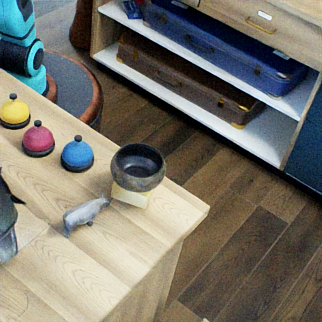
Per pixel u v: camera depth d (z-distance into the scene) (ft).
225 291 6.803
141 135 8.630
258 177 8.334
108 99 9.149
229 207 7.812
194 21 8.027
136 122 8.835
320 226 7.802
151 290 4.403
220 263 7.095
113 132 8.587
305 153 7.555
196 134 8.836
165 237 3.844
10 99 4.401
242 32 7.236
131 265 3.638
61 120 4.555
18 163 4.143
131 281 3.550
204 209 4.082
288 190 8.227
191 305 6.594
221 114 8.549
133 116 8.930
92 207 3.718
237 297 6.766
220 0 7.110
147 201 3.959
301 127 7.467
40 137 4.141
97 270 3.572
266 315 6.644
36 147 4.146
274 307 6.740
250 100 8.370
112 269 3.594
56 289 3.431
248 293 6.830
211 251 7.211
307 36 6.607
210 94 8.465
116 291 3.482
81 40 9.972
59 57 7.363
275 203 7.997
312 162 7.561
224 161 8.478
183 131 8.843
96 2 8.668
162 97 8.848
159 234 3.855
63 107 6.646
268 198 8.049
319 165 7.513
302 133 7.408
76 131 4.486
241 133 8.470
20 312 3.287
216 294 6.754
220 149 8.662
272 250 7.369
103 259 3.640
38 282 3.448
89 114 6.642
